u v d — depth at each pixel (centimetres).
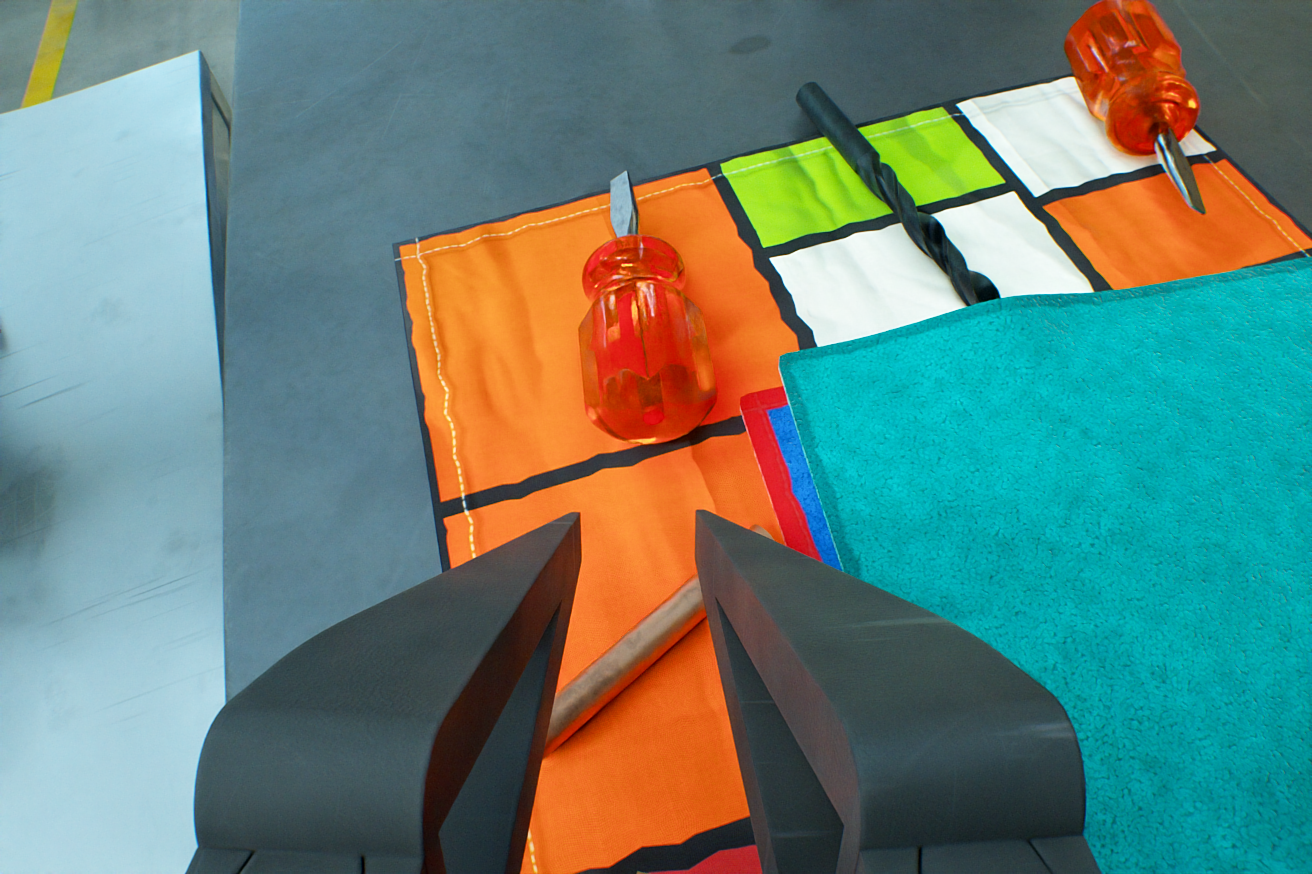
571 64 36.0
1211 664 19.0
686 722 19.8
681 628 20.4
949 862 6.7
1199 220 27.8
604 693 19.6
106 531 37.2
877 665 8.1
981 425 23.3
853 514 22.1
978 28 35.3
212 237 48.3
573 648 21.1
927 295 26.8
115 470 39.1
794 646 8.6
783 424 24.2
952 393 23.9
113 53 219.0
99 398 41.8
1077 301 25.1
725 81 34.4
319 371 27.3
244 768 6.7
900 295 26.9
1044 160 30.0
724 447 24.2
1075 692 19.0
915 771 6.8
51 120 57.3
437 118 34.6
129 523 37.3
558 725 19.2
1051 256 27.3
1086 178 29.3
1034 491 22.0
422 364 26.9
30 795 30.6
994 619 20.1
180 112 55.9
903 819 6.8
